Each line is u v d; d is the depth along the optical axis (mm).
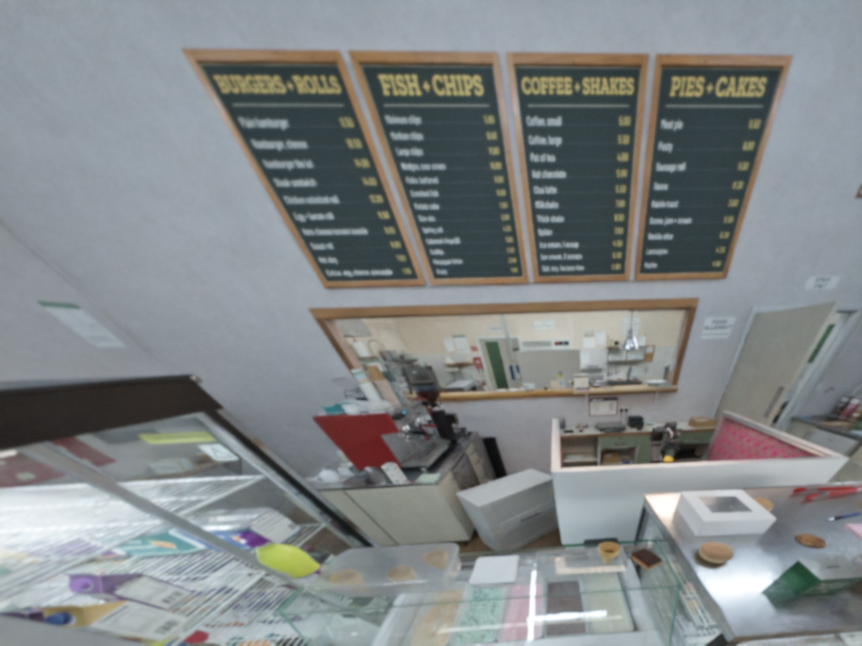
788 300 2305
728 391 2843
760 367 2360
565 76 1441
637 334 6520
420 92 1446
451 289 2087
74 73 1343
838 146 1692
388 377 1883
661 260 2041
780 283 2210
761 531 752
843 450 2673
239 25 1285
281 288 2011
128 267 1870
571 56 1393
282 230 1791
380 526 2278
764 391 2337
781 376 2143
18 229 1707
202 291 1992
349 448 1844
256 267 1916
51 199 1629
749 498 801
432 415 2466
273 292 2025
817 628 509
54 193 1613
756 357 2399
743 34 1392
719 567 652
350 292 2057
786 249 2050
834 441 2750
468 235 1867
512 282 2066
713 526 727
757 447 1579
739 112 1566
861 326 2505
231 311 2092
